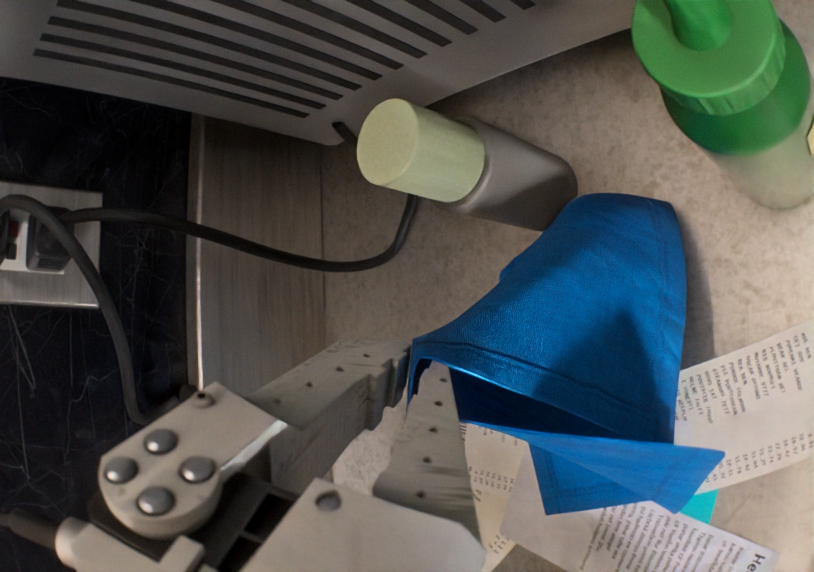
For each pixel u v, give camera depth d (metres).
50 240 0.251
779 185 0.166
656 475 0.149
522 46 0.251
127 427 0.312
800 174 0.161
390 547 0.086
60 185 0.298
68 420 0.285
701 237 0.231
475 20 0.228
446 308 0.331
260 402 0.122
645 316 0.181
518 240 0.299
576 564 0.258
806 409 0.190
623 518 0.243
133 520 0.080
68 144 0.303
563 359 0.160
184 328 0.350
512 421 0.183
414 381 0.160
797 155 0.144
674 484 0.150
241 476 0.100
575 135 0.278
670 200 0.242
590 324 0.171
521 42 0.247
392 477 0.108
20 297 0.269
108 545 0.081
